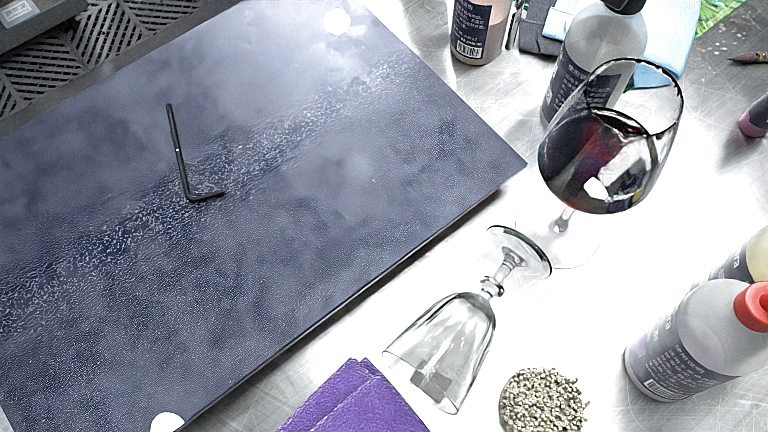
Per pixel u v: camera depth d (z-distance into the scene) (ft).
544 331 1.957
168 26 6.298
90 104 2.143
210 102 2.137
